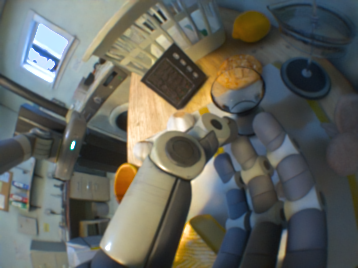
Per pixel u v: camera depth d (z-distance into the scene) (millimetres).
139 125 354
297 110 136
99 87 785
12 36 396
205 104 245
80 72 1232
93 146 648
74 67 1145
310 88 121
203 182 192
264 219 61
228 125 97
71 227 1307
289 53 161
